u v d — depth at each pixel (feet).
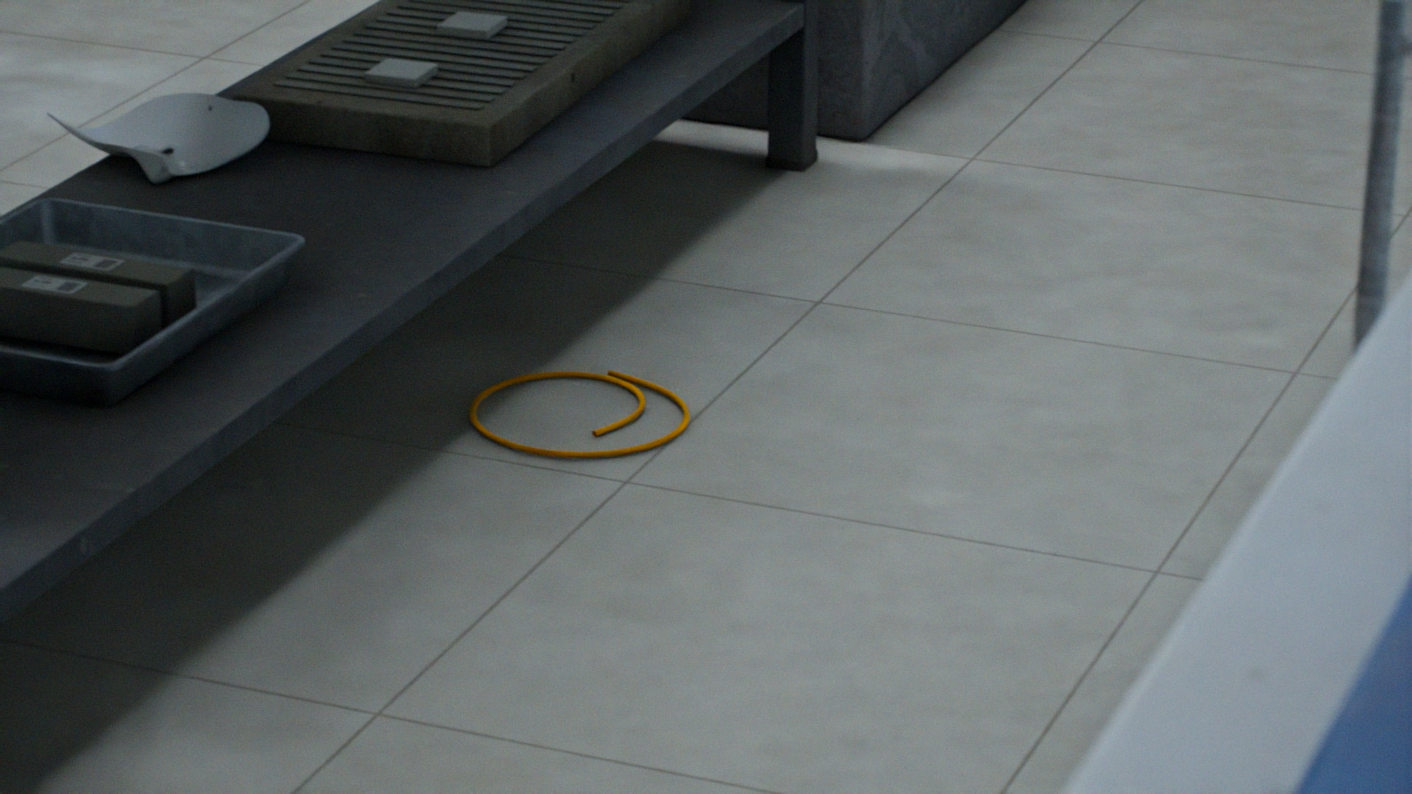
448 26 11.276
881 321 11.075
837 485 9.944
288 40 13.723
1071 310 11.166
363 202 10.282
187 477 8.662
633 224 11.864
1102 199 12.106
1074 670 8.923
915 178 12.294
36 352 9.219
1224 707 3.185
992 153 12.539
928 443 10.213
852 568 9.456
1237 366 10.751
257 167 10.557
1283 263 11.553
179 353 9.143
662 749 8.538
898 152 12.545
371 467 10.044
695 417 10.379
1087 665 8.948
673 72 11.412
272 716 8.683
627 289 11.318
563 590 9.328
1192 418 10.386
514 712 8.707
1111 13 14.092
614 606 9.243
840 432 10.283
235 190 10.372
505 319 11.078
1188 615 3.360
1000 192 12.167
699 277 11.417
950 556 9.526
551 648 9.022
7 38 13.732
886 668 8.929
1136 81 13.296
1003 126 12.810
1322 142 12.662
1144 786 3.052
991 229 11.833
